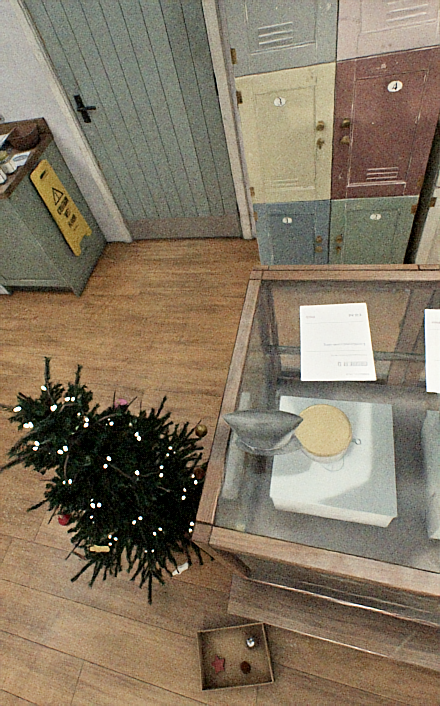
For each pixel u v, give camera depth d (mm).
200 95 2152
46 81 2277
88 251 3011
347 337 635
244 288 2610
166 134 2379
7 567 1929
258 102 1610
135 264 3004
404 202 1812
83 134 2499
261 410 511
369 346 617
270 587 849
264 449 522
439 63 1367
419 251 2027
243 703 1452
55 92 2297
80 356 2601
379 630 769
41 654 1687
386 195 1804
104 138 2493
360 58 1407
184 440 1506
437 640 742
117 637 1659
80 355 2606
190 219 2866
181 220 2893
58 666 1649
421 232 1960
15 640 1740
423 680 1379
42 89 2321
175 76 2101
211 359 2349
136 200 2838
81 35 2042
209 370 2308
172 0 1836
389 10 1290
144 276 2903
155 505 1267
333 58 1424
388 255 2082
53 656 1673
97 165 2662
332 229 2019
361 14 1310
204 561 1746
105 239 3220
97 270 3068
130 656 1611
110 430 1143
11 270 2867
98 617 1717
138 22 1938
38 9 1988
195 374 2315
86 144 2539
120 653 1625
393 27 1318
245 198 2596
